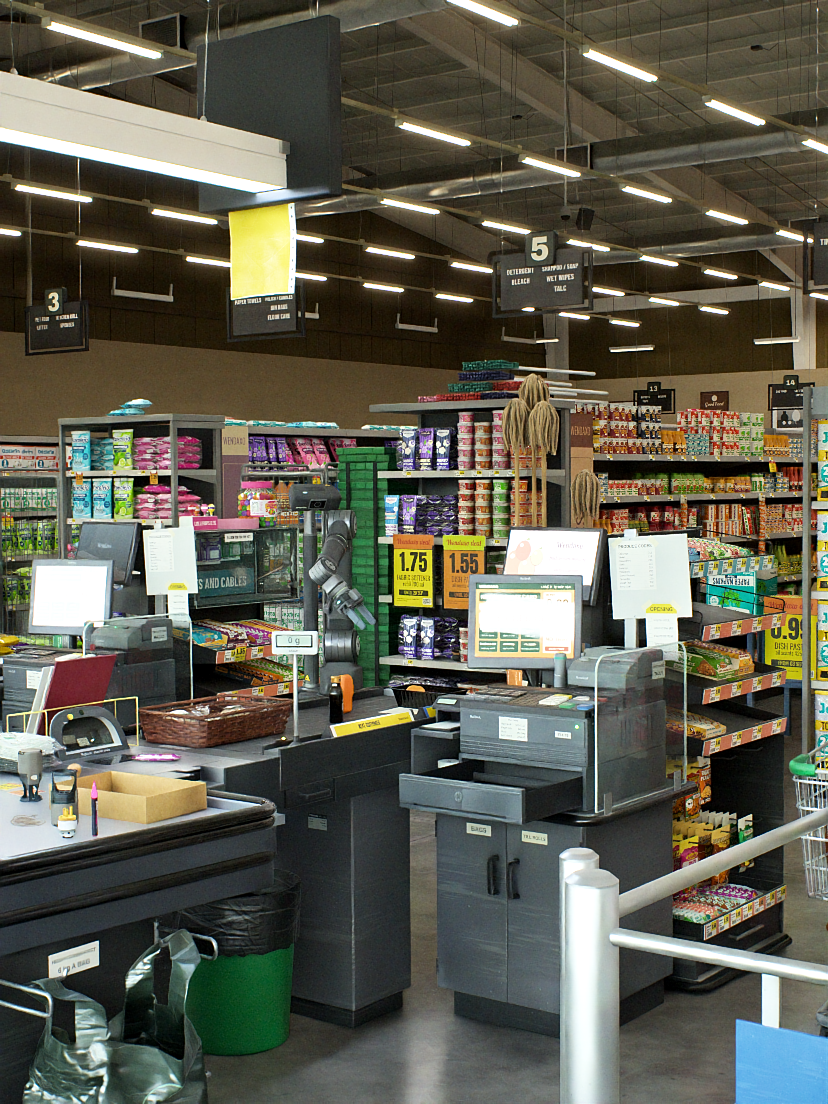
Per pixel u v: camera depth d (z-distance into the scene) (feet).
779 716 17.870
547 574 16.209
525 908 15.012
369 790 15.155
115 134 12.289
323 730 15.596
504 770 15.510
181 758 14.091
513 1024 15.382
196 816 11.789
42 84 11.713
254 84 14.046
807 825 10.159
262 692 20.936
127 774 12.490
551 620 16.132
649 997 15.845
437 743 15.922
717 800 18.402
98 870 10.542
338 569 18.397
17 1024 10.187
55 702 14.314
